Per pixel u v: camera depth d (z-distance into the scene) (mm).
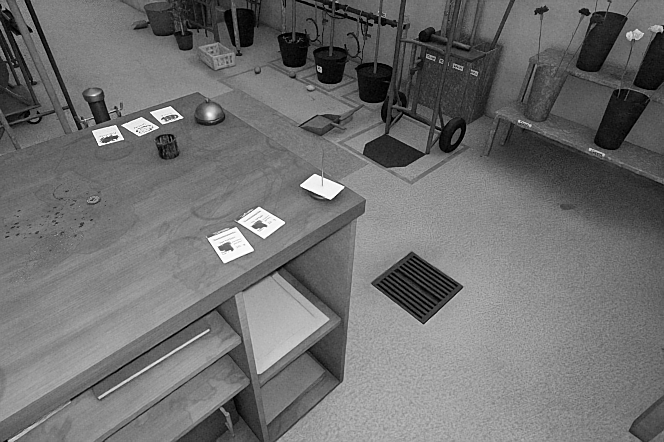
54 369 618
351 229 989
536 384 1572
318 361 1518
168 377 845
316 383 1450
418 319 1778
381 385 1559
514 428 1452
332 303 1232
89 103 1239
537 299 1867
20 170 980
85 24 4465
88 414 788
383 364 1621
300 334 1179
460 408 1500
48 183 946
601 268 2011
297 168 1006
